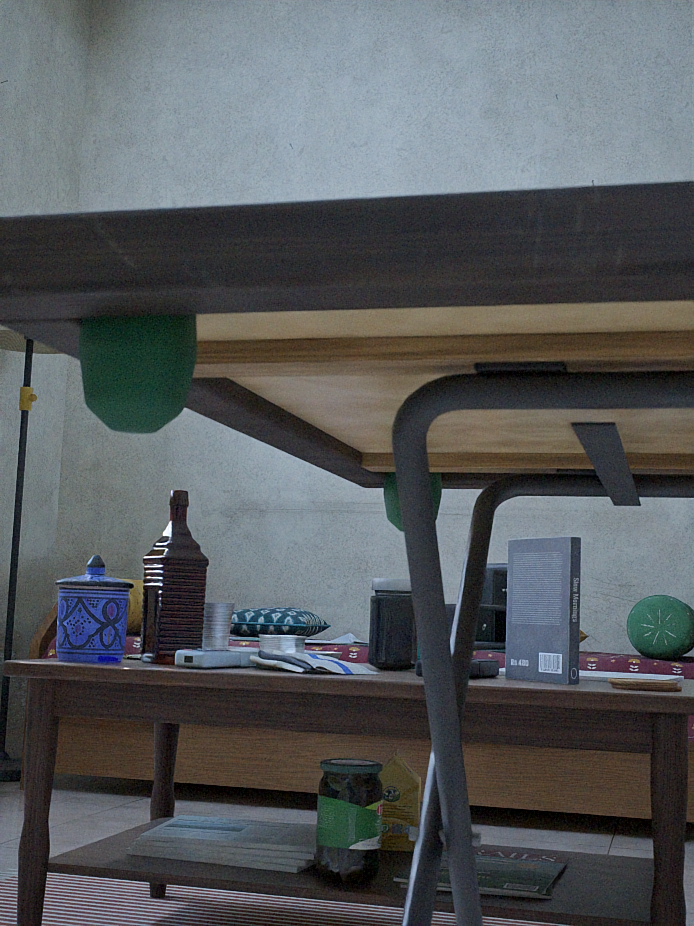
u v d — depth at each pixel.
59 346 0.694
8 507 4.013
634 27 4.018
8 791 3.327
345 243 0.544
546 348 0.677
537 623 1.736
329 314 0.654
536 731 1.577
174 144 4.395
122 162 4.439
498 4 4.149
